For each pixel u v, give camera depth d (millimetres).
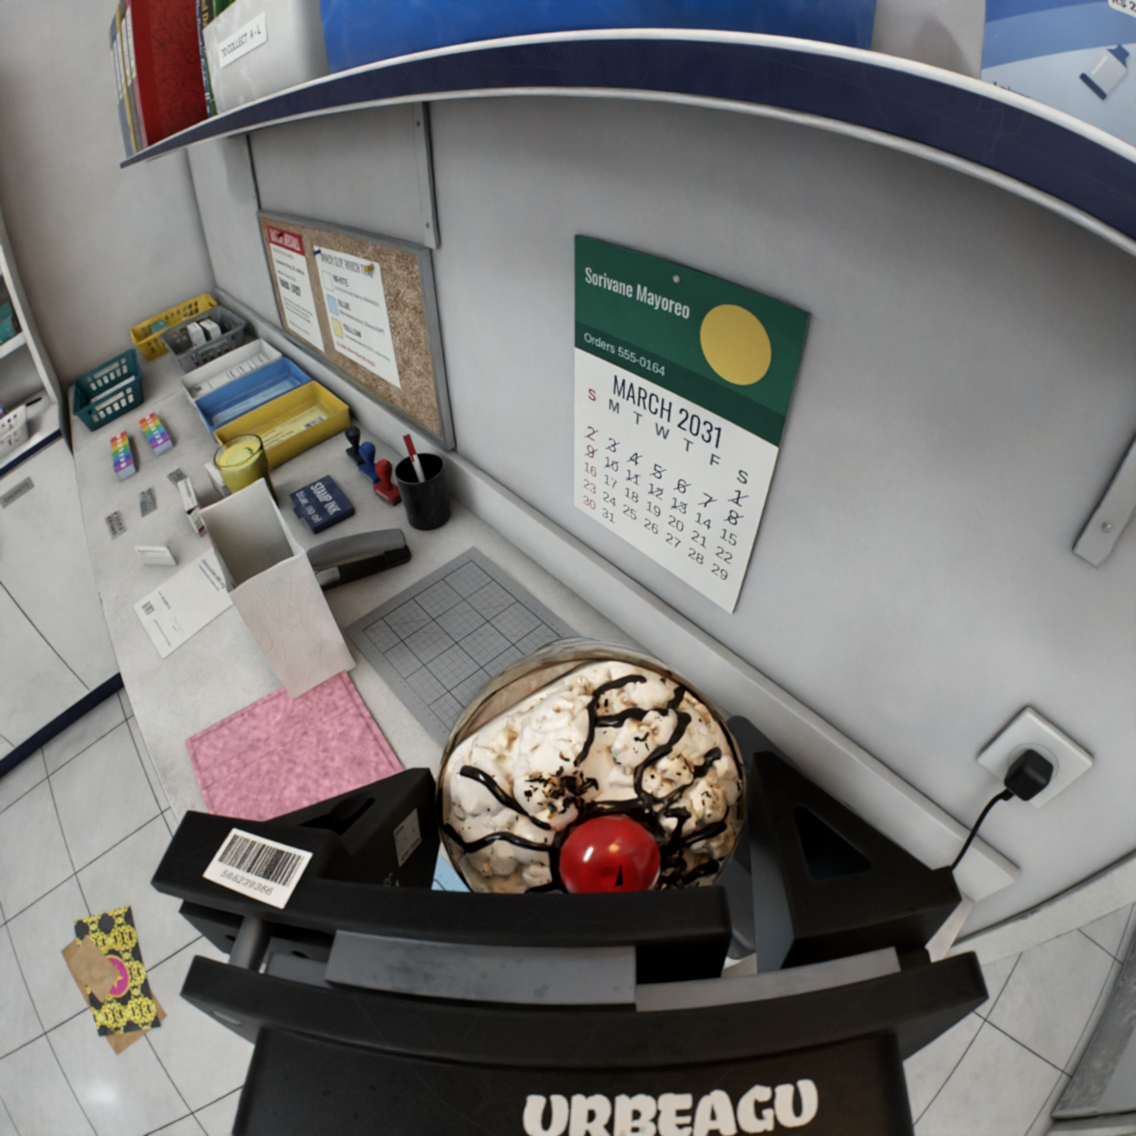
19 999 854
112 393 1141
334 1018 54
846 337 359
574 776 109
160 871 72
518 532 832
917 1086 861
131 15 404
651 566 672
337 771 615
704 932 62
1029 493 306
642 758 110
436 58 145
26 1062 708
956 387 315
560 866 101
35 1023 820
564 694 118
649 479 590
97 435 1154
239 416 1073
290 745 634
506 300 611
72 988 950
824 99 83
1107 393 232
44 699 1394
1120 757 305
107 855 1272
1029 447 292
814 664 548
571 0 127
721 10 134
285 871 73
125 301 1401
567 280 529
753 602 574
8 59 593
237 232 1200
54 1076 719
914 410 348
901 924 79
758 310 395
